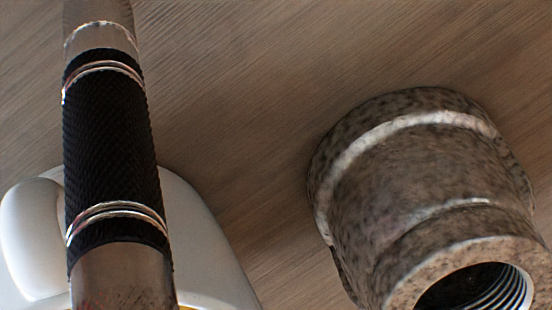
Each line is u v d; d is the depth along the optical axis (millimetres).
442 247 165
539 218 230
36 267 139
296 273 224
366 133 189
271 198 207
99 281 101
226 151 196
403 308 171
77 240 108
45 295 144
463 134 188
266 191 206
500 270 193
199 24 176
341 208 189
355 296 192
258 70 186
